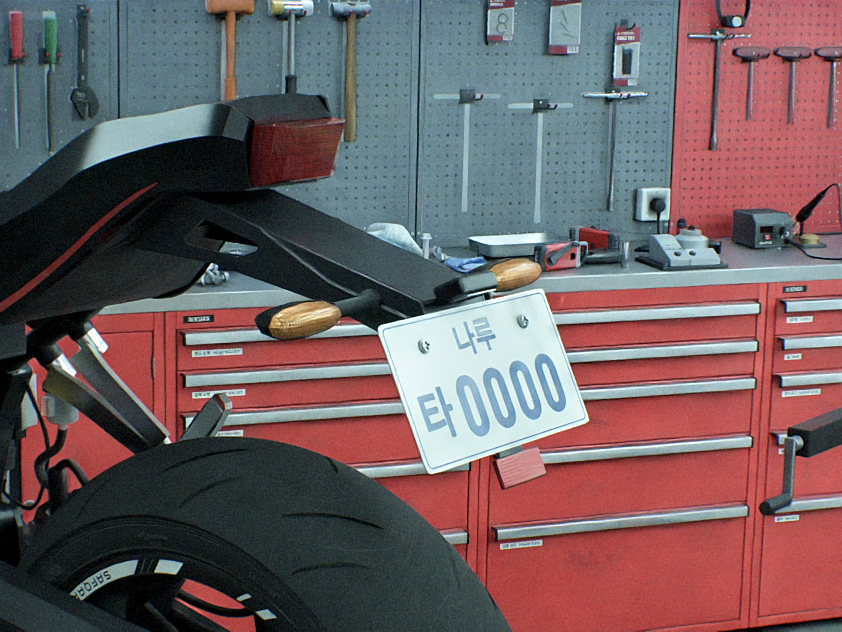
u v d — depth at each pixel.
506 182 4.942
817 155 5.256
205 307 4.240
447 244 4.916
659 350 4.637
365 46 4.739
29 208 1.606
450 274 1.538
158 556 1.640
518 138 4.931
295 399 4.360
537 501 4.631
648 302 4.637
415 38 4.781
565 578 4.699
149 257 1.707
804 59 5.185
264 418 4.309
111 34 4.512
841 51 5.198
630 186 5.071
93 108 4.503
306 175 1.575
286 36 4.662
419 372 1.429
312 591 1.522
